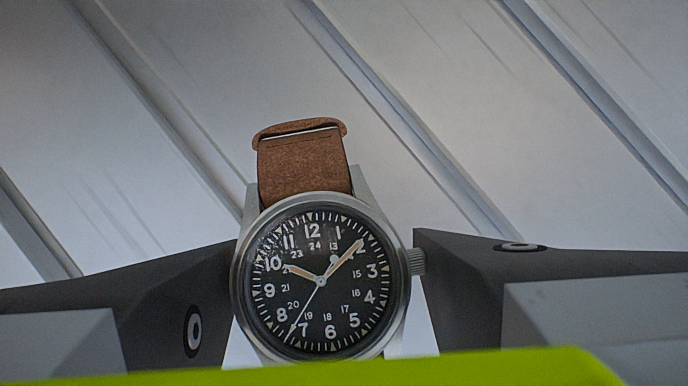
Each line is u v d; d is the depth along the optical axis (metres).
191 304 0.070
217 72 0.150
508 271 0.055
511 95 0.152
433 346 0.142
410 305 0.144
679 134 0.152
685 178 0.152
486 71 0.153
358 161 0.148
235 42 0.152
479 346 0.058
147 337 0.054
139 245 0.143
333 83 0.151
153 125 0.148
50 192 0.144
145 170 0.146
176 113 0.160
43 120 0.147
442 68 0.153
